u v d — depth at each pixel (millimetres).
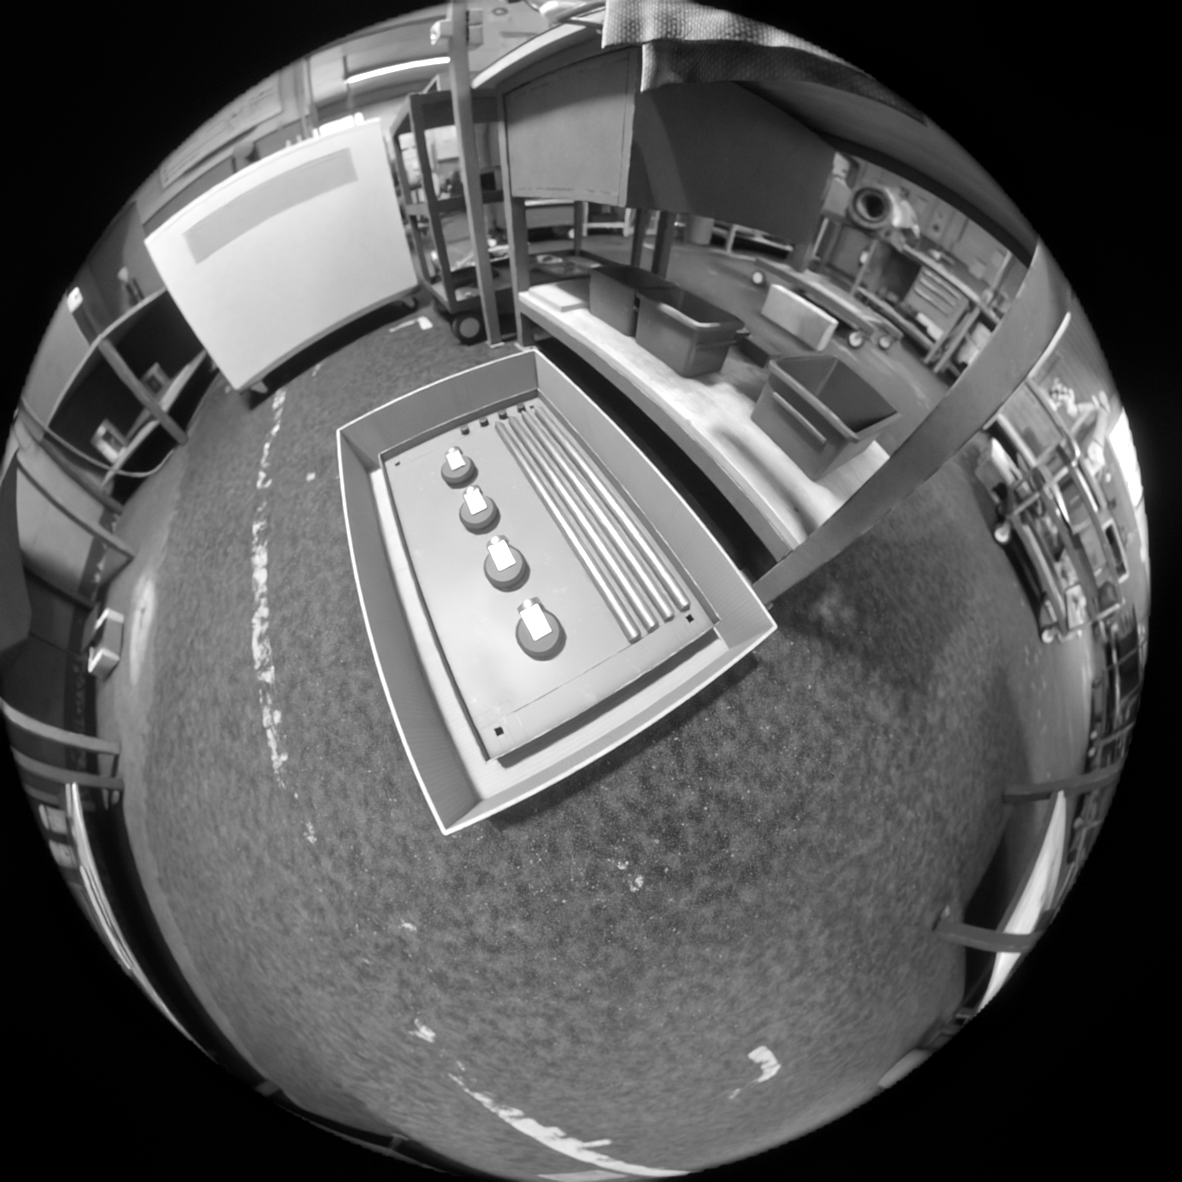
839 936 291
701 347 472
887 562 617
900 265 1336
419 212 555
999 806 306
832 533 332
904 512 693
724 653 521
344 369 949
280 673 501
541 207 1454
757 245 2559
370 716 482
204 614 543
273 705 474
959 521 707
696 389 528
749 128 167
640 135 193
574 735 478
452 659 483
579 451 657
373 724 477
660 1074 188
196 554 618
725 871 384
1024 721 388
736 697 502
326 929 308
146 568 602
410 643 530
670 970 312
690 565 537
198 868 288
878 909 298
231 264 422
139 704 418
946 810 356
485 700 460
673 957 323
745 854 394
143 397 551
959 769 390
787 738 469
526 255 641
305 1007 198
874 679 502
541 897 376
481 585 533
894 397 1025
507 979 307
